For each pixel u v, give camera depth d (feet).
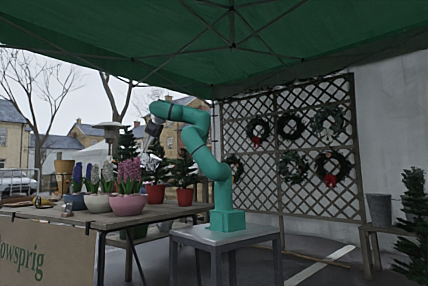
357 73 10.893
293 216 11.577
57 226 4.541
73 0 8.952
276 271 4.113
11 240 5.569
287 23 10.689
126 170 4.443
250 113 13.225
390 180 10.013
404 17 9.869
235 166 14.050
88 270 3.855
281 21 10.665
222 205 4.103
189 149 4.044
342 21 10.259
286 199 12.273
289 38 11.286
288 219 12.163
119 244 9.319
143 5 9.639
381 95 10.367
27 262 5.019
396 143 9.984
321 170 10.817
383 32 10.496
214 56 13.404
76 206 5.311
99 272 4.176
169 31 10.900
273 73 13.074
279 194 12.067
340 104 11.155
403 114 9.935
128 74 11.636
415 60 9.899
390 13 9.799
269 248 11.344
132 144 6.882
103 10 9.422
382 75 10.409
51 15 9.198
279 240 4.158
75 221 4.236
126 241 8.849
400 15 9.822
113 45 10.836
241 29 11.500
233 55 12.937
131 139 6.670
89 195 5.168
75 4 9.062
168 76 13.197
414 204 6.867
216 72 14.425
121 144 6.655
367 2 9.590
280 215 11.931
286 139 11.745
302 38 11.164
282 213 11.879
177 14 10.344
